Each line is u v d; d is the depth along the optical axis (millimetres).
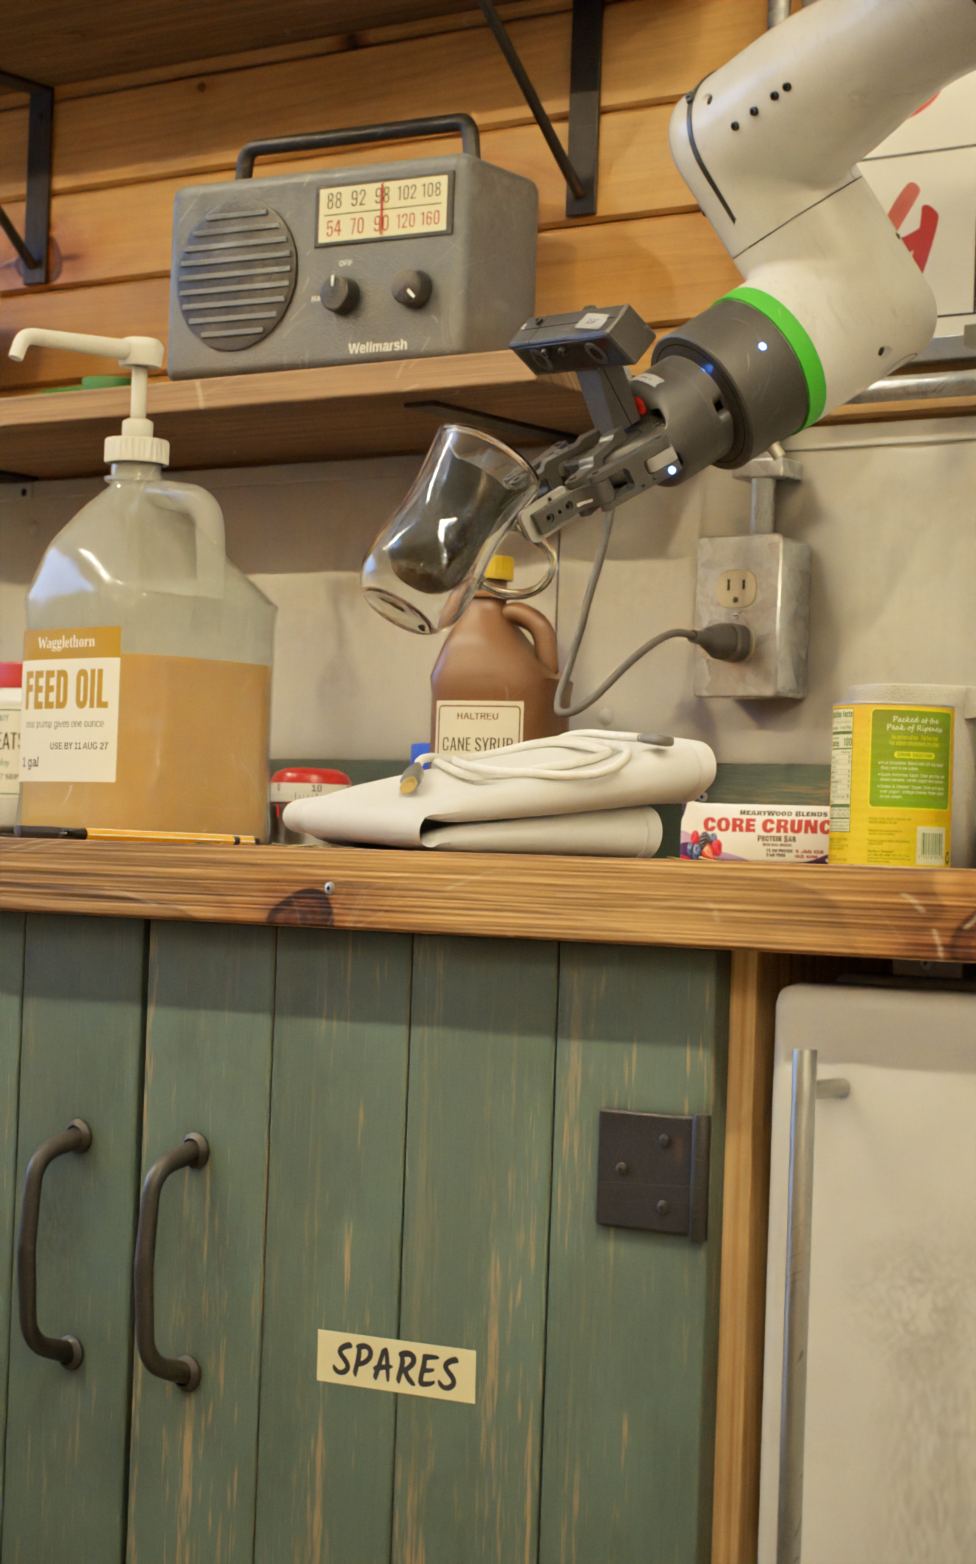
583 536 2285
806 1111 1418
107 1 2381
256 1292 1675
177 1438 1706
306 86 2478
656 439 1864
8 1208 1796
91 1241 1753
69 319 2634
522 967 1573
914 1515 1422
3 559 2667
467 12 2379
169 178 2580
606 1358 1531
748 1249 1507
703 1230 1492
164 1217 1719
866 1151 1446
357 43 2450
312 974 1660
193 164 2552
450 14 2383
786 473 2152
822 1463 1453
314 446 2389
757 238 1966
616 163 2285
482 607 2146
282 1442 1659
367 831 1676
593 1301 1537
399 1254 1616
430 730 2148
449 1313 1593
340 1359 1636
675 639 2230
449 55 2388
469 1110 1590
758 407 1917
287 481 2464
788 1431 1415
